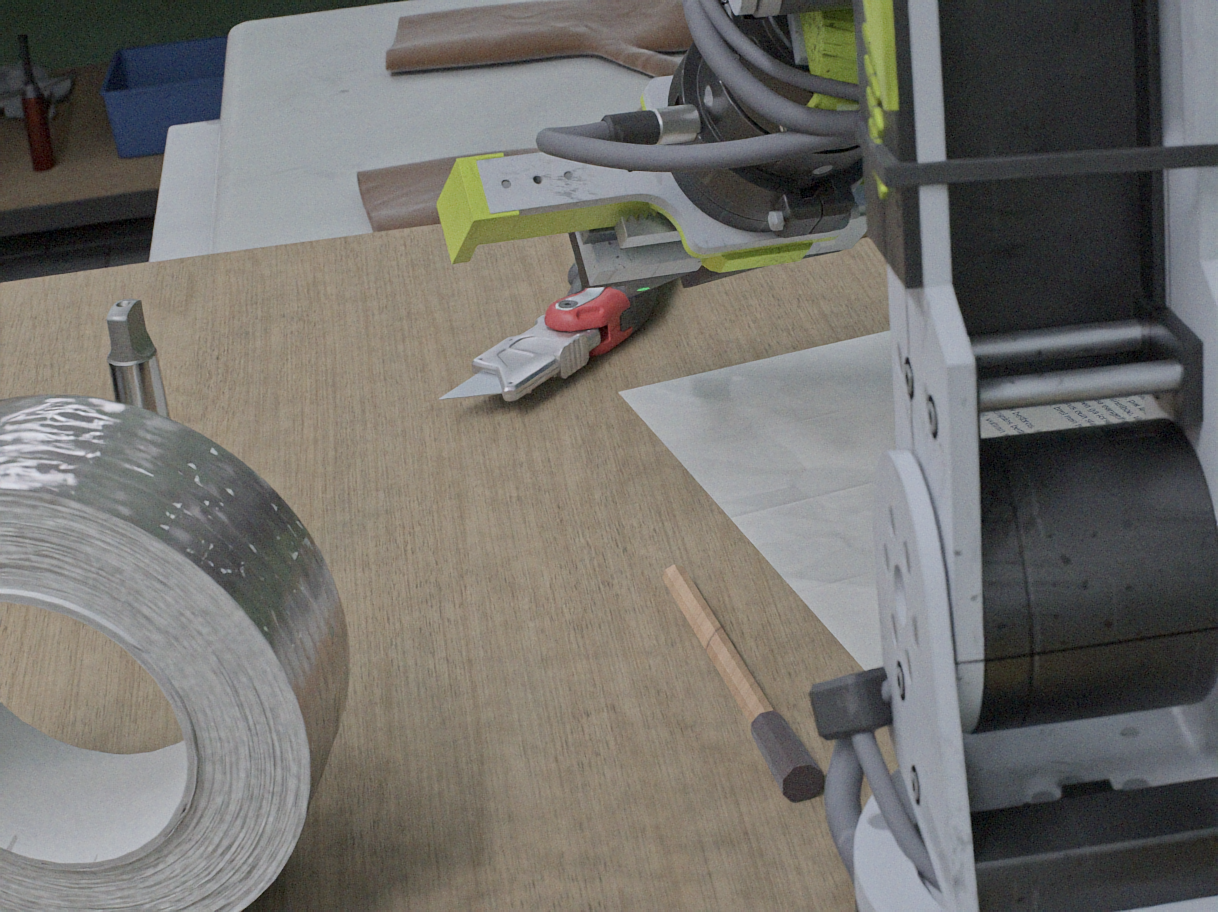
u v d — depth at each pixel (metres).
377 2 3.873
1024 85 0.433
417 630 0.707
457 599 0.722
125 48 3.503
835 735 0.468
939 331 0.406
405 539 0.758
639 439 0.809
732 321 0.890
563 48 1.385
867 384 0.832
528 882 0.592
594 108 1.308
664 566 0.730
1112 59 0.432
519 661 0.687
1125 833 0.422
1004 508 0.424
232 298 0.950
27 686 0.694
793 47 0.626
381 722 0.664
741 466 0.785
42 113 3.319
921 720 0.437
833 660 0.674
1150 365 0.424
